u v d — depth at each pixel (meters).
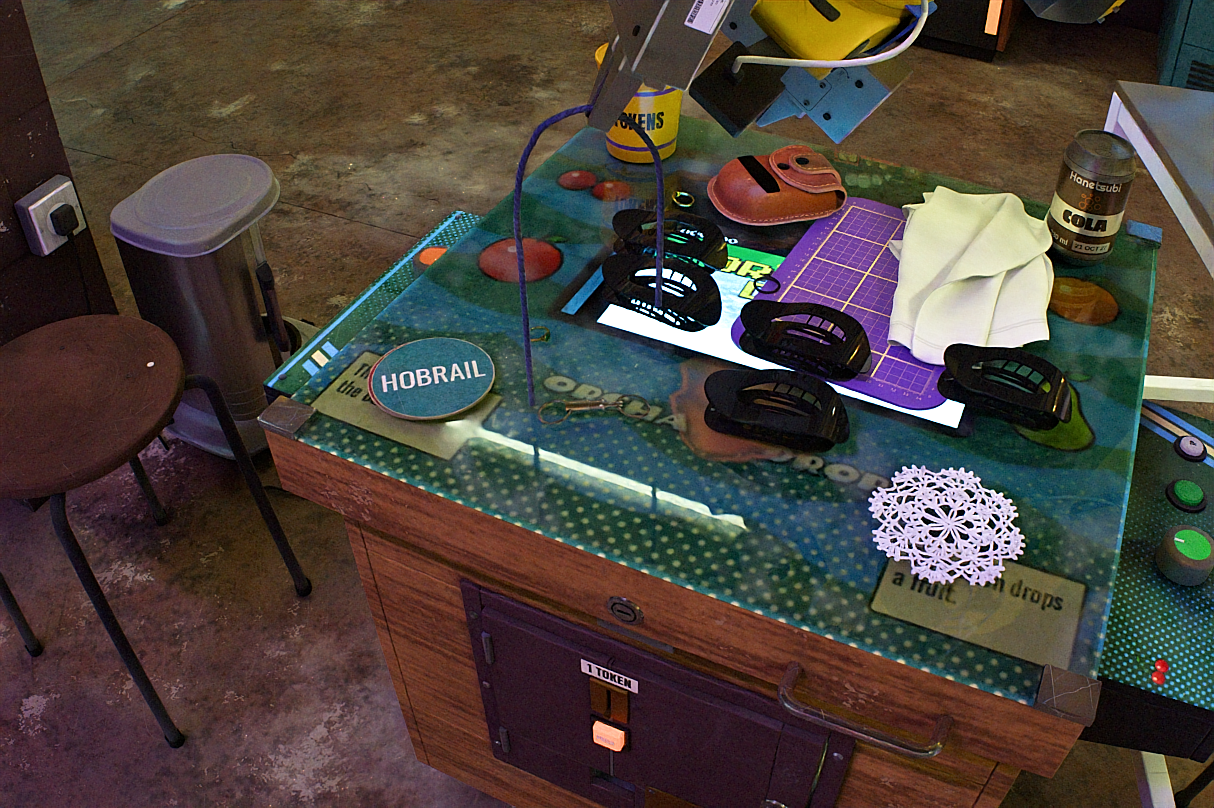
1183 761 1.247
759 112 0.625
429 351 0.817
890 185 1.030
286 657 1.401
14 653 1.383
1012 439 0.754
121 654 1.164
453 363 0.806
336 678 1.377
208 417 1.656
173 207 1.490
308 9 3.254
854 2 0.629
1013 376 0.781
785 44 0.634
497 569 0.742
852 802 0.818
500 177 2.376
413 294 0.893
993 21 2.789
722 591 0.654
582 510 0.706
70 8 3.450
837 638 0.625
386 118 2.619
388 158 2.456
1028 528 0.688
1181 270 2.107
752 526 0.694
